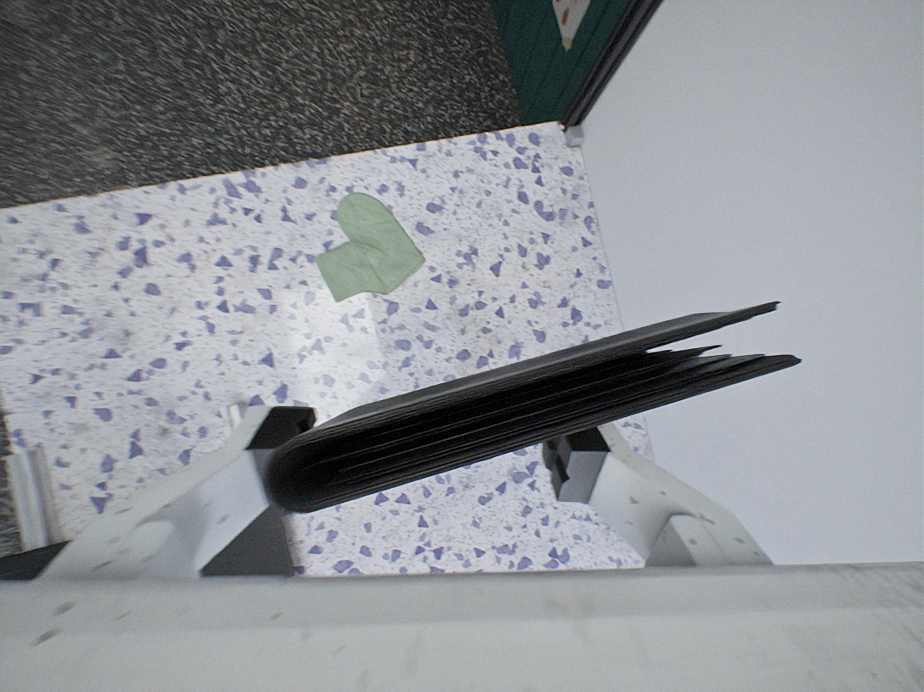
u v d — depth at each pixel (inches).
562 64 36.44
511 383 2.81
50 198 43.07
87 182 43.58
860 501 9.97
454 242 18.70
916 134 7.43
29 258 16.57
